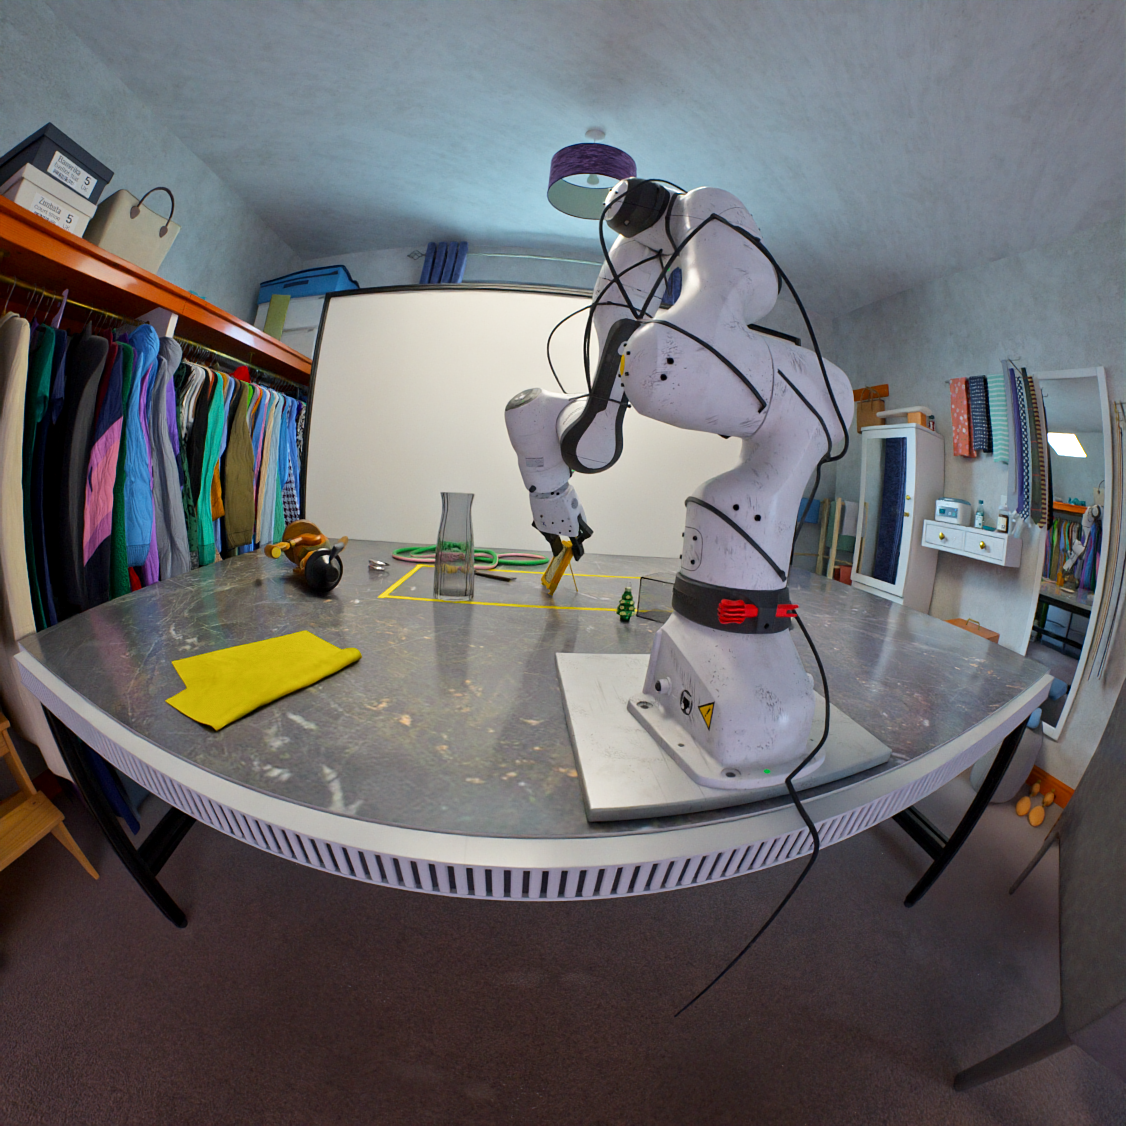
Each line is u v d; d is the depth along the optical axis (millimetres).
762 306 385
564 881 237
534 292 1413
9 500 216
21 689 242
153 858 354
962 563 1440
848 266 1653
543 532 945
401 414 1443
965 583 1407
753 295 364
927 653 581
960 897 365
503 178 1489
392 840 235
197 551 985
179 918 323
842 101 460
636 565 1379
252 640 513
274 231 1602
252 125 618
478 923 708
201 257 1085
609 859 238
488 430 1476
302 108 656
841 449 2529
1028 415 793
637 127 1034
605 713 419
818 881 739
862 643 667
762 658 337
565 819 277
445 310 1399
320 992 352
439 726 394
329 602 740
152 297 597
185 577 744
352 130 929
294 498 1640
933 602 1646
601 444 672
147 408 702
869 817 258
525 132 1125
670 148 1142
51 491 484
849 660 588
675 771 319
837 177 938
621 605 785
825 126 646
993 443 1123
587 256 2268
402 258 2170
